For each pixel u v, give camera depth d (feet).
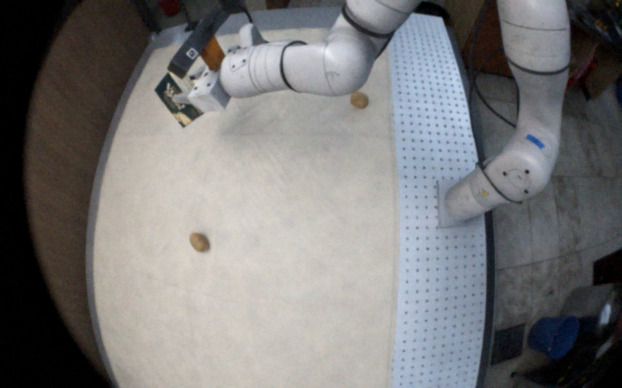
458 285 1.805
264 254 1.856
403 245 1.922
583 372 1.624
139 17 2.319
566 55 0.624
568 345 2.730
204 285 1.723
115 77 2.187
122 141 2.154
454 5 5.188
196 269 1.763
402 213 2.013
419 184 2.103
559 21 0.537
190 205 1.958
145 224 1.857
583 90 6.166
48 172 1.084
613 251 4.184
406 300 1.766
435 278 1.829
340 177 2.101
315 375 1.509
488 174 1.306
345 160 2.154
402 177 2.120
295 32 2.705
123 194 1.939
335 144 2.203
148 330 1.472
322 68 0.868
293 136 2.219
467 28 4.696
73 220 1.499
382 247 1.911
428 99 2.413
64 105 1.295
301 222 1.960
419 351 1.604
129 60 2.401
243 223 1.934
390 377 1.514
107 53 1.896
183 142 2.170
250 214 1.963
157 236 1.830
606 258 4.119
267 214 1.970
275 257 1.853
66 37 0.970
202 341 1.531
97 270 1.587
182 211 1.934
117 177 1.999
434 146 2.232
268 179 2.073
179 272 1.738
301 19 2.803
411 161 2.173
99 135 2.041
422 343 1.630
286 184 2.064
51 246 0.968
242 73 1.020
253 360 1.520
